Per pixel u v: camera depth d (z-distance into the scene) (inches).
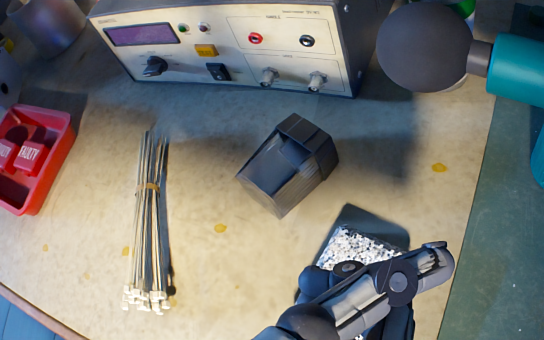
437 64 8.80
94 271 12.58
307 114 13.70
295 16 10.31
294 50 11.70
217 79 13.61
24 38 18.08
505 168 12.53
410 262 5.54
